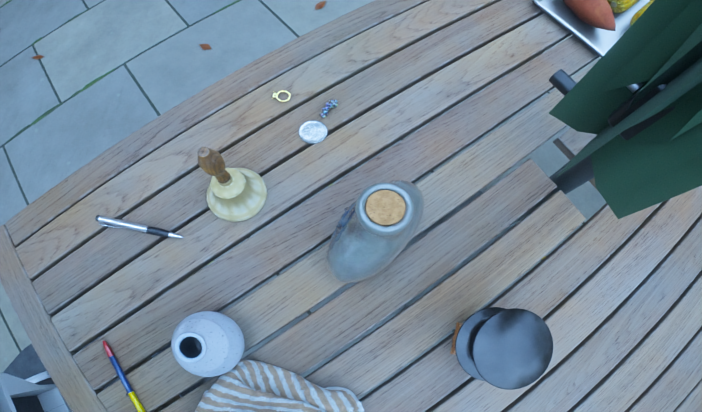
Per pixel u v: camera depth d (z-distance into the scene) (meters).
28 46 1.513
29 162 1.353
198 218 0.552
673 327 0.519
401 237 0.428
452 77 0.625
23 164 1.350
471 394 0.494
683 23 0.287
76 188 0.561
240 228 0.550
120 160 0.574
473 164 0.583
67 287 0.519
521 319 0.412
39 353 0.490
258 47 1.502
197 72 1.467
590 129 0.500
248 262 0.538
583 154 0.425
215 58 1.486
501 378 0.395
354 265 0.429
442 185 0.573
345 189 0.569
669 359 0.505
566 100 0.461
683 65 0.301
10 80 1.460
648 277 0.547
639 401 0.489
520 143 0.595
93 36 1.521
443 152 0.588
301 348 0.508
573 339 0.514
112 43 1.508
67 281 0.522
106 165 0.572
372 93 0.613
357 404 0.461
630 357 0.507
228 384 0.447
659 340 0.513
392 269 0.539
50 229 0.542
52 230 0.541
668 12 0.287
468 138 0.596
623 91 0.408
